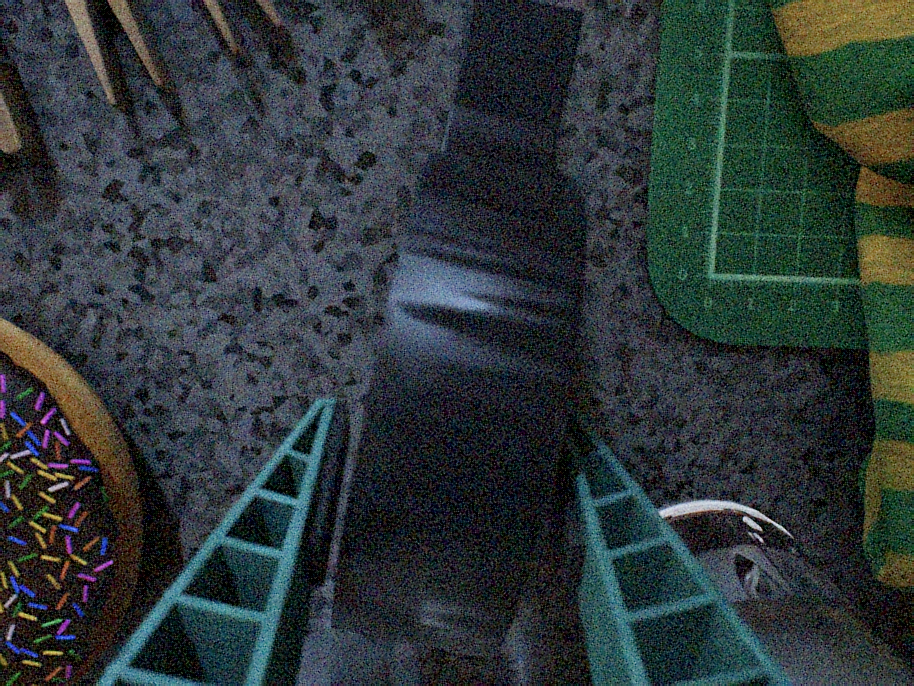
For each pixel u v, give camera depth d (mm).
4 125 157
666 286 169
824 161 166
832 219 168
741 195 167
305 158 168
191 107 167
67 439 148
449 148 159
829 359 175
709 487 178
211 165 168
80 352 173
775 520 179
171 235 170
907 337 157
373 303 172
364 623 106
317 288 172
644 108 167
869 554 170
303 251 171
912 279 158
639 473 178
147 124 167
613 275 172
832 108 150
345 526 93
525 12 164
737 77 164
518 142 164
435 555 94
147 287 172
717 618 80
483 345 92
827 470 178
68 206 169
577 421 114
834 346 171
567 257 99
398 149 168
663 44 163
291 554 85
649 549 87
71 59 165
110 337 173
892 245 160
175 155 168
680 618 79
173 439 176
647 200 170
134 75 166
